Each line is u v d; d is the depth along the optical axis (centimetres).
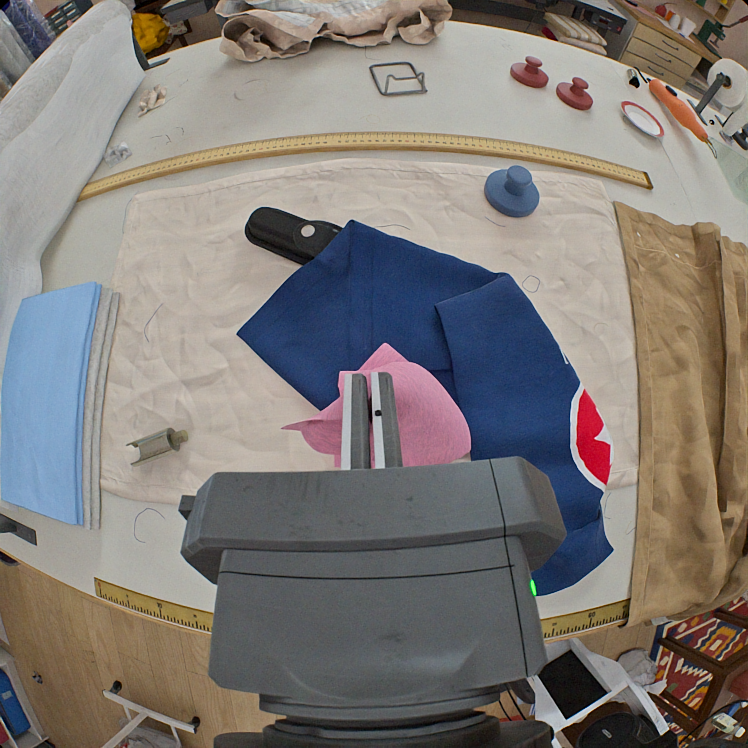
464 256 41.2
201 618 33.3
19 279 35.4
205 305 40.7
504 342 37.9
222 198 43.7
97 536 35.3
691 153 47.0
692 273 40.4
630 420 37.0
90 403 35.5
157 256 42.3
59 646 104.7
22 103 23.9
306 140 44.6
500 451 35.5
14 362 34.1
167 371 39.2
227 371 39.0
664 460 35.6
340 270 39.9
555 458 35.5
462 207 42.7
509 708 102.3
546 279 40.6
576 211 42.7
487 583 8.1
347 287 40.4
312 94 48.1
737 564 30.0
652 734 23.1
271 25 44.6
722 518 31.3
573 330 39.3
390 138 44.3
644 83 51.9
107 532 35.4
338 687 6.0
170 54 55.3
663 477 35.1
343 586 8.2
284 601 7.9
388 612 7.7
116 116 46.4
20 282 35.7
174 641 110.2
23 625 105.1
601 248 41.5
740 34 65.8
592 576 33.7
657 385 37.7
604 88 49.9
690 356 37.0
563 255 41.3
